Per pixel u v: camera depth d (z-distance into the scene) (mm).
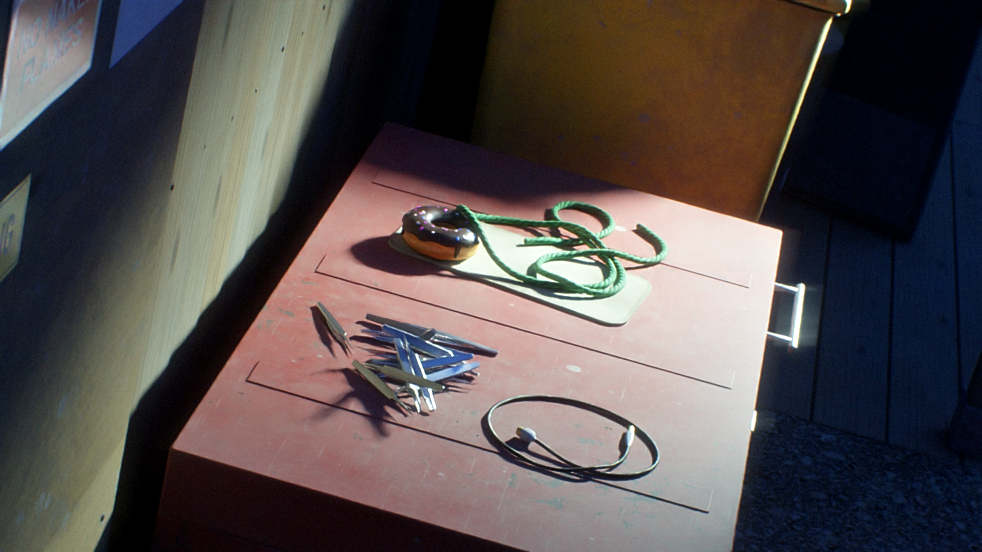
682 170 3275
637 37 3201
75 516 2031
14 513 1808
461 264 2770
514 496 2310
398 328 2577
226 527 2269
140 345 2104
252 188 2727
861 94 4864
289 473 2253
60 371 1830
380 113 3650
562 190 3061
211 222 2531
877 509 3820
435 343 2576
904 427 4115
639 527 2310
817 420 4063
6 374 1670
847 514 3784
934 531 3794
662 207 3086
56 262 1723
